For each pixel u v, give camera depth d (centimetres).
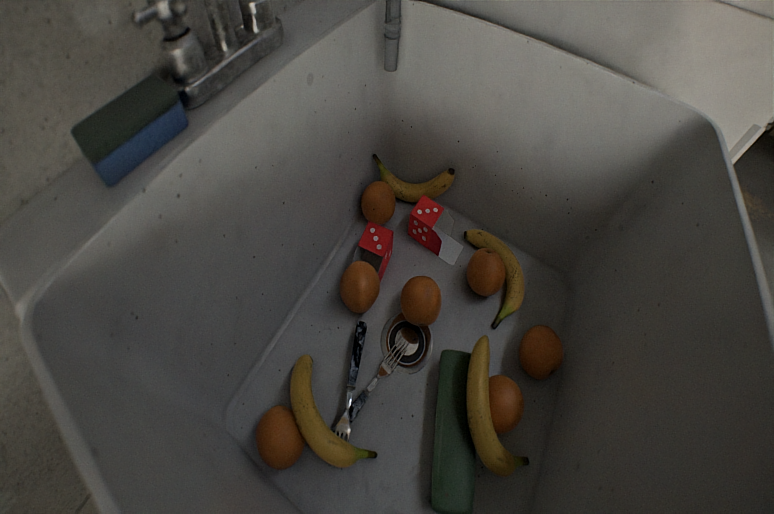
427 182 60.8
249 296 41.4
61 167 25.9
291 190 42.4
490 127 48.6
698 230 26.4
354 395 45.6
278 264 45.2
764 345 16.5
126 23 26.6
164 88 26.2
